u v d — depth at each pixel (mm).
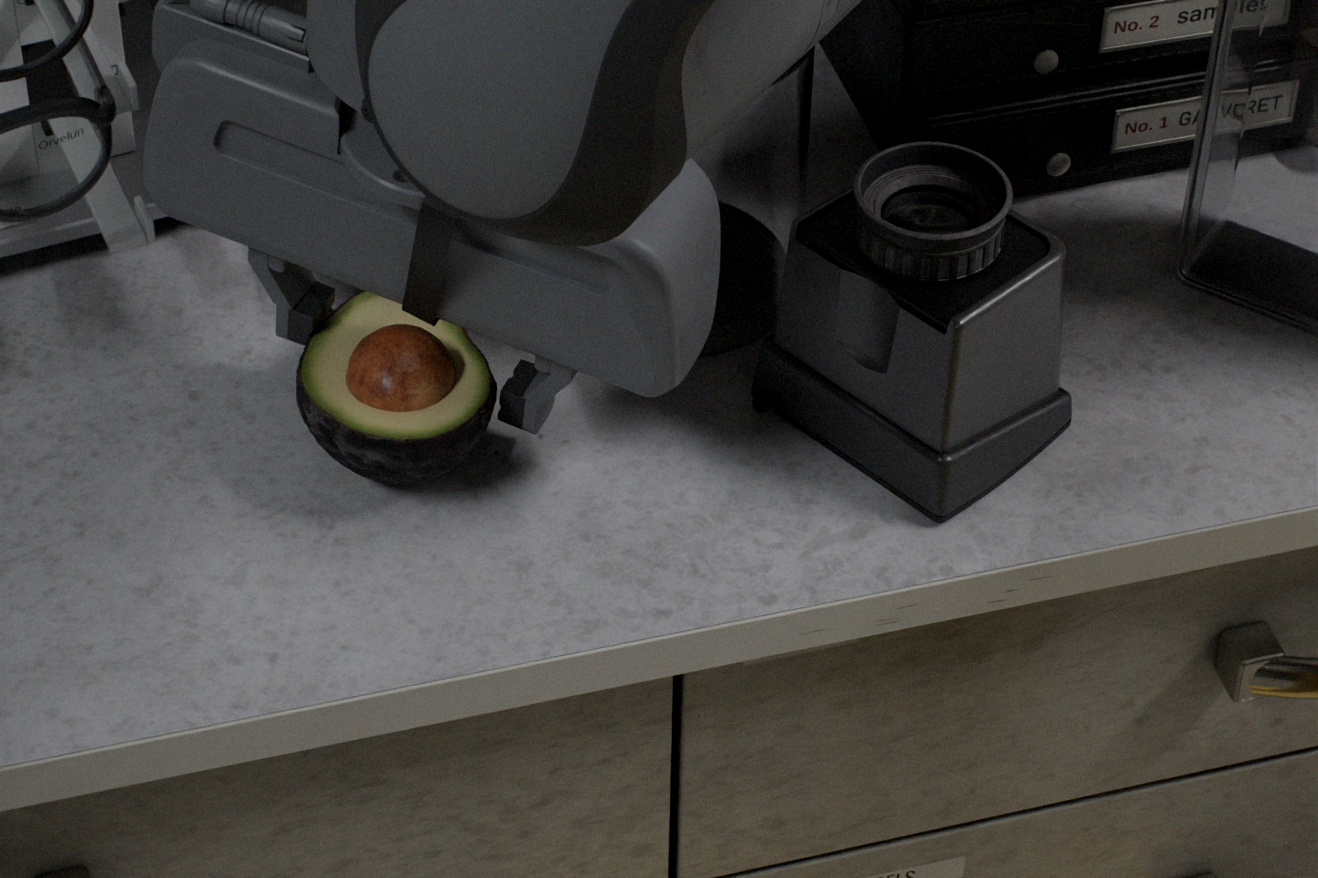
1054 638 1123
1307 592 1147
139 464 1083
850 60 1240
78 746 985
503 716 1065
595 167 803
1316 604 1153
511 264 1013
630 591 1041
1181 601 1129
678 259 989
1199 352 1138
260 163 1030
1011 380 1060
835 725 1119
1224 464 1093
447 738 1064
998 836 1191
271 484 1077
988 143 1175
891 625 1054
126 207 1109
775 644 1043
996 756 1158
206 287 1156
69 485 1074
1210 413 1113
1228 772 1207
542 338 1029
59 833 1040
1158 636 1139
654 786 1113
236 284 1157
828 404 1080
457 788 1083
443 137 809
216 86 1011
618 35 776
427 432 1038
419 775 1073
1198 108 1194
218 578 1042
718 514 1069
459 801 1088
